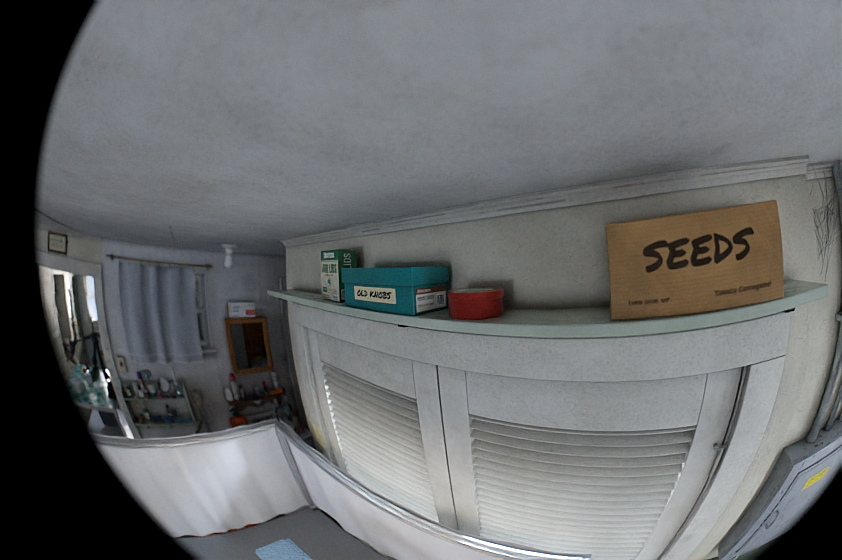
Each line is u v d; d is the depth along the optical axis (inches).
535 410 17.72
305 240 35.26
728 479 7.27
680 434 12.17
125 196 8.31
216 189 11.94
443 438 21.26
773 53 3.22
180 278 46.88
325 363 31.78
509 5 4.14
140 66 2.07
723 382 11.19
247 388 59.63
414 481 22.92
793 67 3.17
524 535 15.19
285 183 13.00
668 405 12.99
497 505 17.29
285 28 3.72
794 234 9.70
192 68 3.43
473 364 19.81
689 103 6.92
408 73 6.11
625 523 11.16
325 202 17.90
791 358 8.15
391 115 8.04
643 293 11.77
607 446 14.48
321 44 4.52
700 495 8.48
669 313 10.87
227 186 11.84
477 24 4.66
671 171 14.27
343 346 29.51
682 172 13.94
